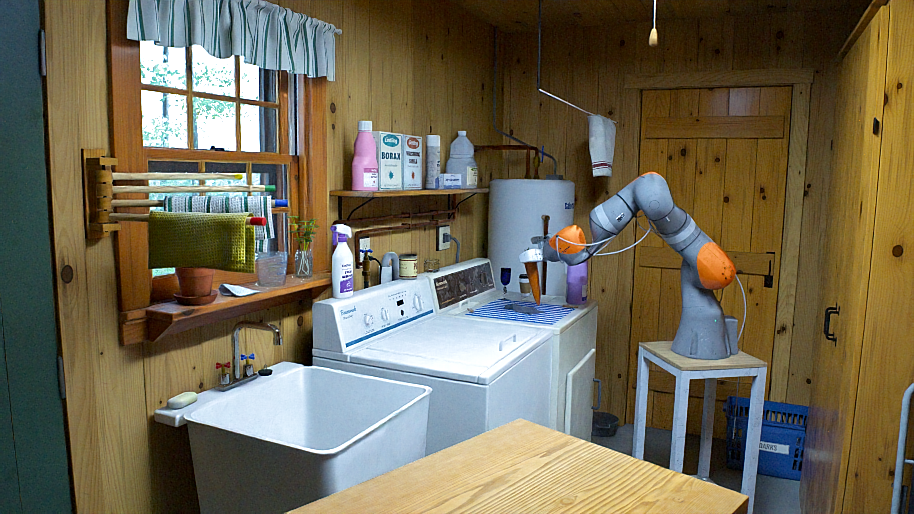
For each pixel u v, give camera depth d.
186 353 1.840
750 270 3.470
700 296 2.585
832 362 2.278
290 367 2.134
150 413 1.735
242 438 1.586
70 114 1.452
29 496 1.417
